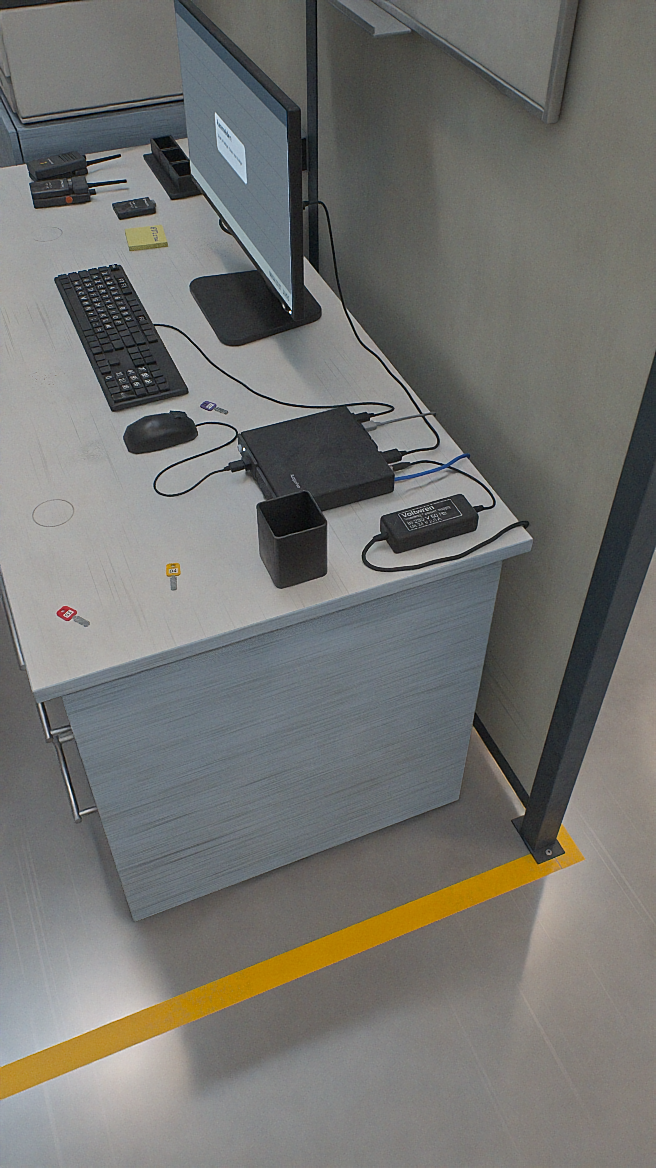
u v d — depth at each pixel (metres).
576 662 1.483
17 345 1.705
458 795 1.872
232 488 1.445
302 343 1.711
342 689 1.477
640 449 1.185
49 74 2.153
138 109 2.276
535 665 1.621
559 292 1.255
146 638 1.245
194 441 1.521
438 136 1.431
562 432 1.342
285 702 1.442
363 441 1.460
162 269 1.886
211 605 1.285
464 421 1.613
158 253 1.929
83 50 2.146
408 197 1.575
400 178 1.582
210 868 1.691
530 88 1.166
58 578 1.318
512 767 1.833
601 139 1.095
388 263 1.718
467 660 1.558
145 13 2.144
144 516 1.403
